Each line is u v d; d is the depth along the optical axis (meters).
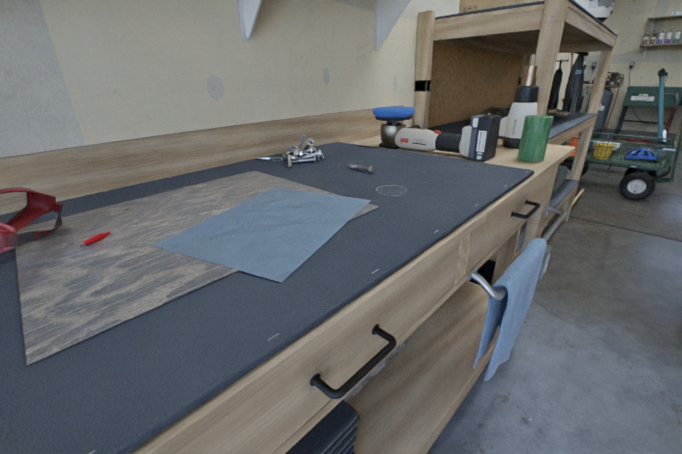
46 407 0.214
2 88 0.556
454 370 0.981
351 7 1.081
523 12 1.113
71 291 0.339
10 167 0.580
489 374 0.757
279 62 0.946
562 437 0.985
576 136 3.235
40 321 0.294
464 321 1.179
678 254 1.964
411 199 0.577
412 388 0.928
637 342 1.325
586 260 1.942
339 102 1.162
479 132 0.843
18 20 0.546
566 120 1.798
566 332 1.400
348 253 0.403
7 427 0.200
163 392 0.225
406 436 0.801
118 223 0.511
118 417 0.208
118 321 0.293
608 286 1.693
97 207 0.593
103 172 0.691
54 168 0.628
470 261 0.645
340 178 0.716
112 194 0.664
